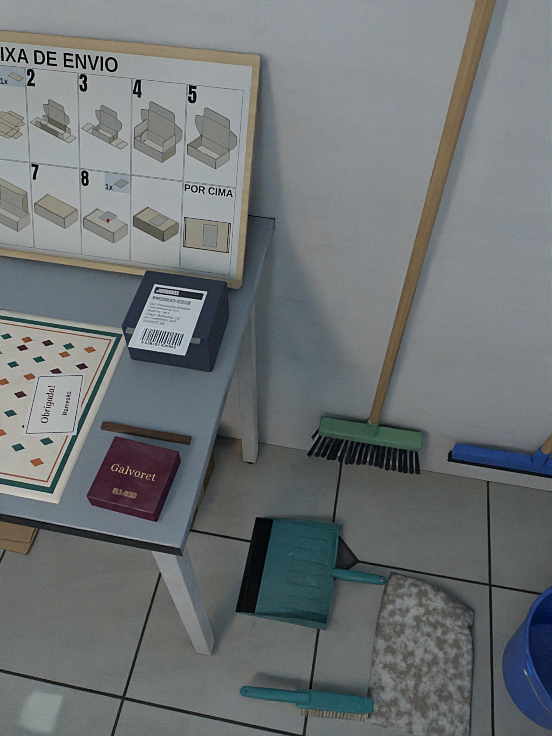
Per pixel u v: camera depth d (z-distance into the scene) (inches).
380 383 50.46
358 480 64.00
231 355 33.91
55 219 36.81
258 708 51.01
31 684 51.80
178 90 32.89
